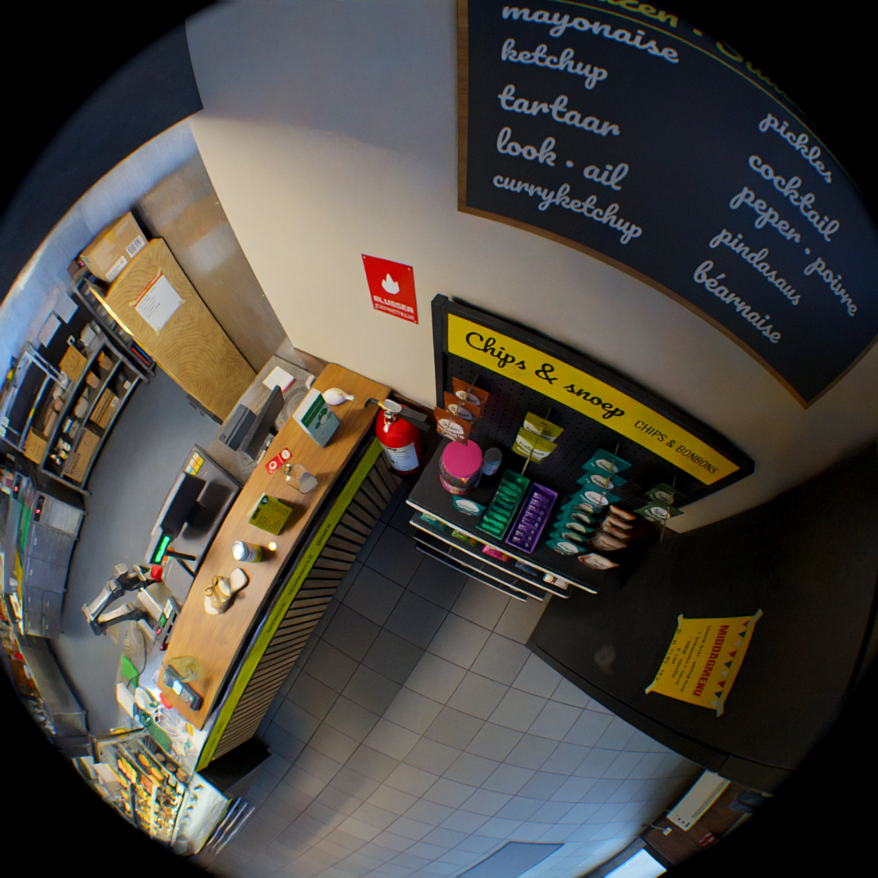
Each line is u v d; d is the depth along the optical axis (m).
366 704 1.634
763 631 0.311
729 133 0.106
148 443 2.380
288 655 1.479
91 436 2.082
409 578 1.977
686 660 0.498
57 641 1.285
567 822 1.019
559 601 1.668
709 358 0.410
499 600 1.907
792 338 0.246
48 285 1.062
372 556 2.033
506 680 1.691
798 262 0.161
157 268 0.993
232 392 1.917
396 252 0.597
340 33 0.156
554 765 1.359
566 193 0.325
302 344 1.239
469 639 1.815
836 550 0.200
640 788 1.070
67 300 1.420
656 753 1.237
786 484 0.451
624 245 0.345
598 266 0.413
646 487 0.781
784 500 0.423
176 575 0.976
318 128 0.359
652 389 0.555
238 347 1.767
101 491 2.185
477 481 1.004
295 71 0.231
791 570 0.316
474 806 1.225
